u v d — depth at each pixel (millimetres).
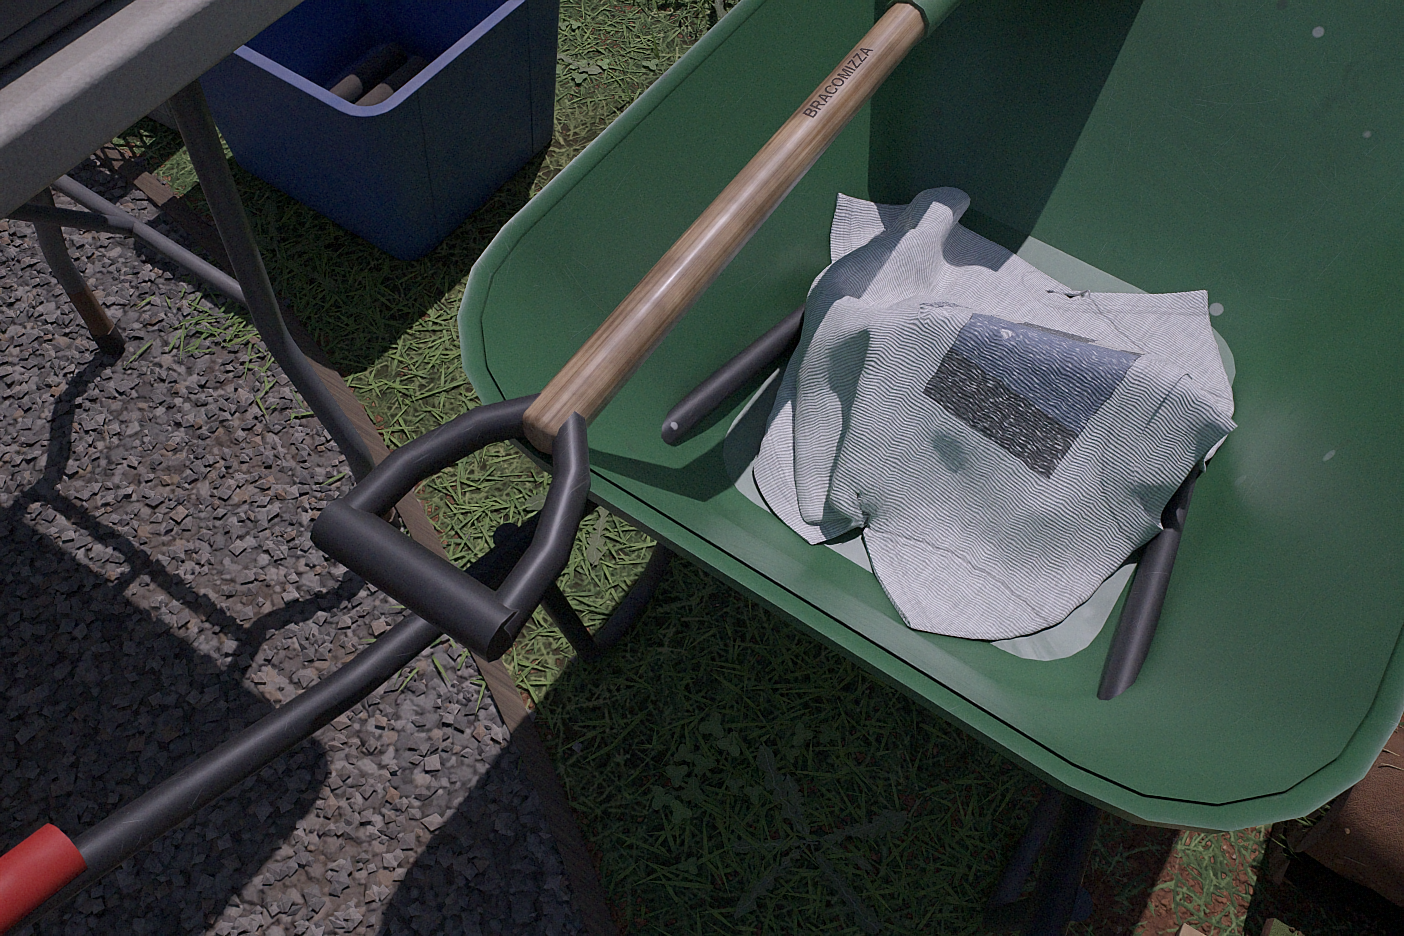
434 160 1407
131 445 1366
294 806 1154
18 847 621
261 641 1244
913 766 1190
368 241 1524
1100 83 1100
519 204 1579
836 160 1053
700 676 1232
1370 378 880
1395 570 694
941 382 904
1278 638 741
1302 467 868
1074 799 776
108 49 621
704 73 887
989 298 1053
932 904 1120
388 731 1197
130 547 1294
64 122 612
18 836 1127
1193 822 590
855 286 1021
